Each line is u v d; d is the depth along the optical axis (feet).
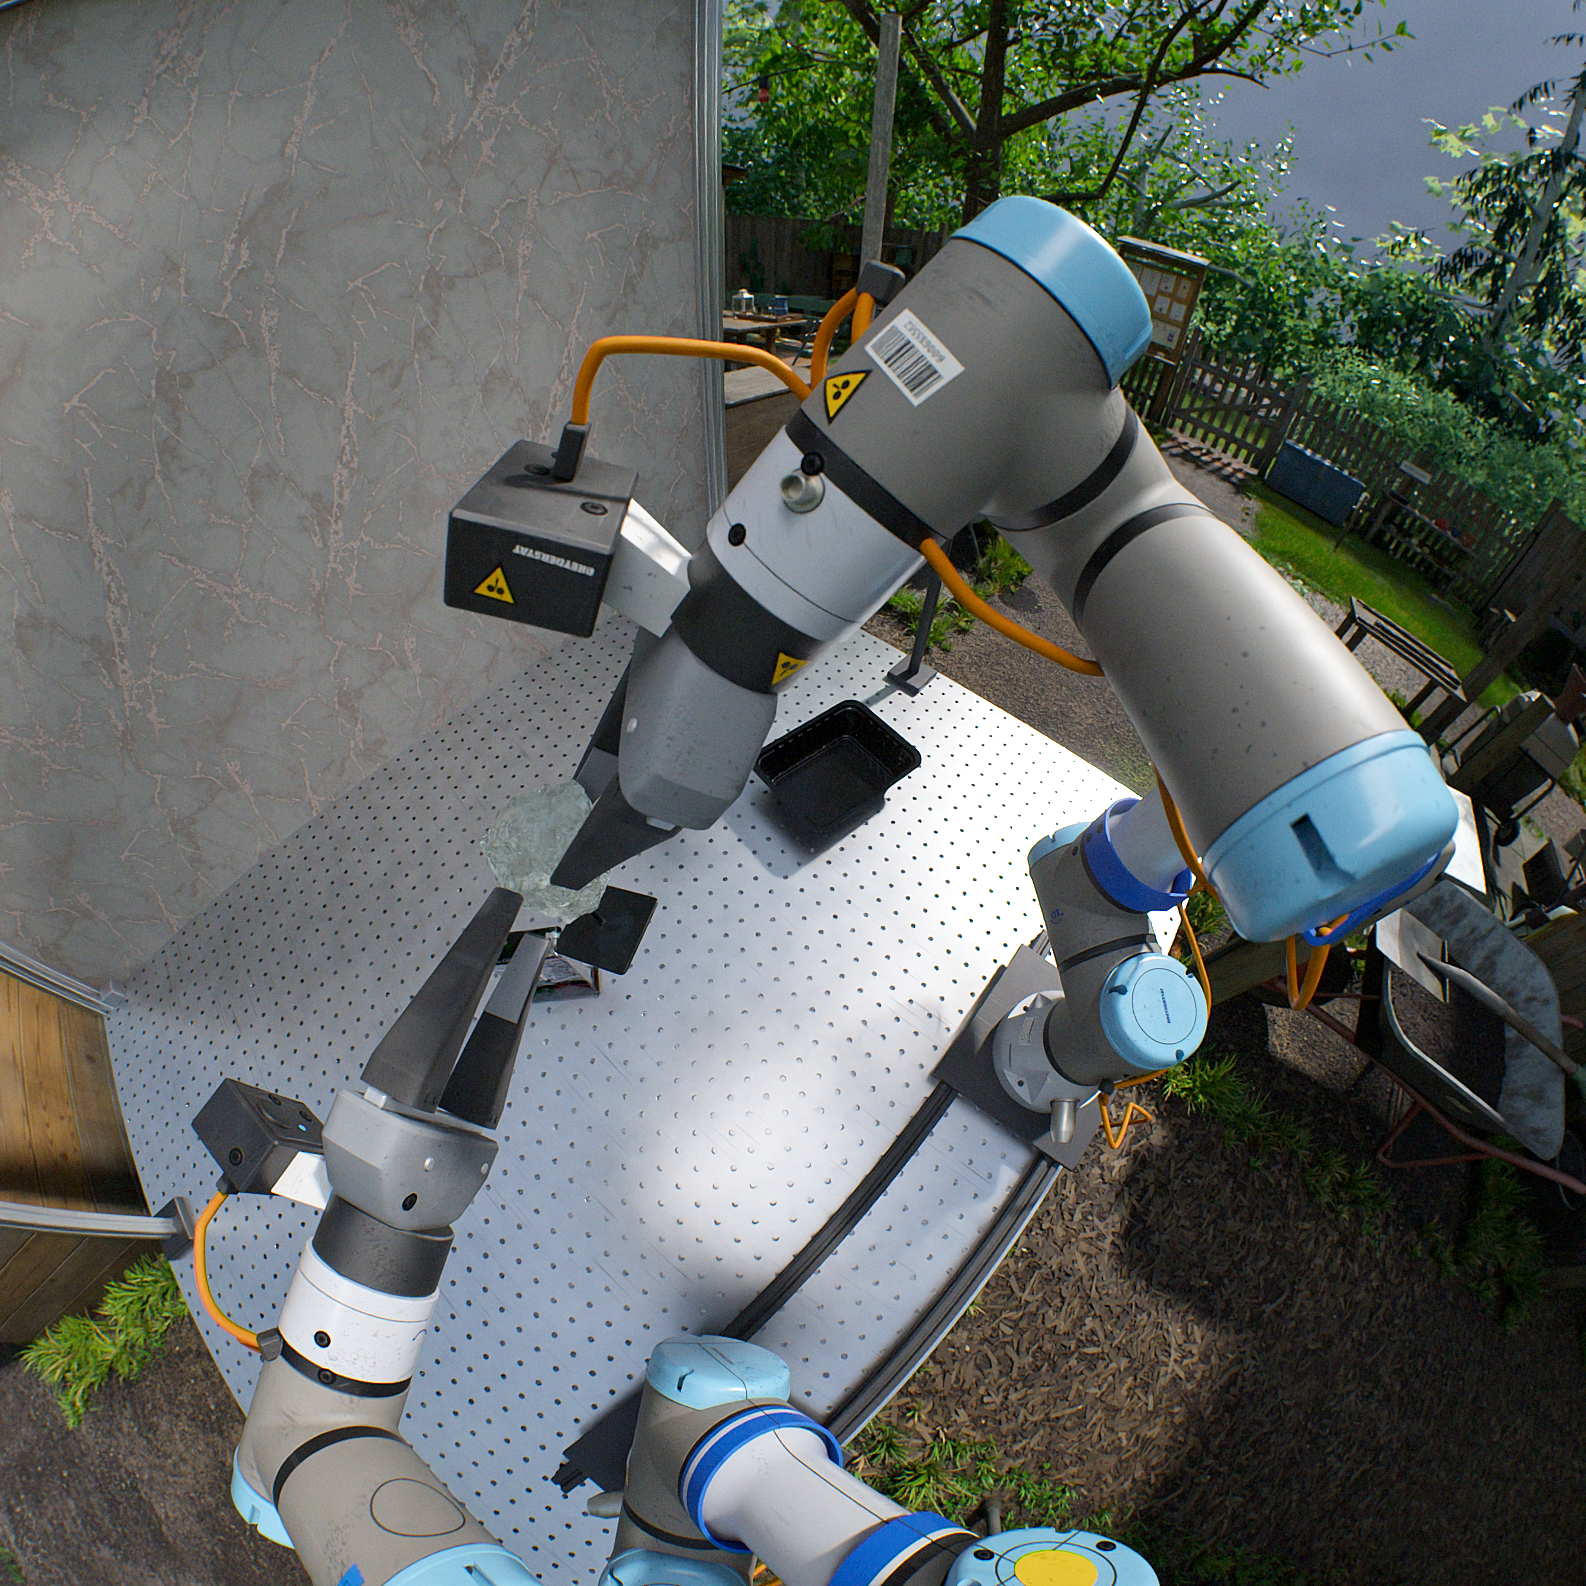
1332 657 0.298
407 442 1.654
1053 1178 1.408
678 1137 1.492
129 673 1.154
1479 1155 2.022
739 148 15.387
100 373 0.651
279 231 0.834
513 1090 1.528
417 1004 0.621
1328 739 0.272
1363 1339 1.844
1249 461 16.661
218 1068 1.334
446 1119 0.641
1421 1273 2.044
